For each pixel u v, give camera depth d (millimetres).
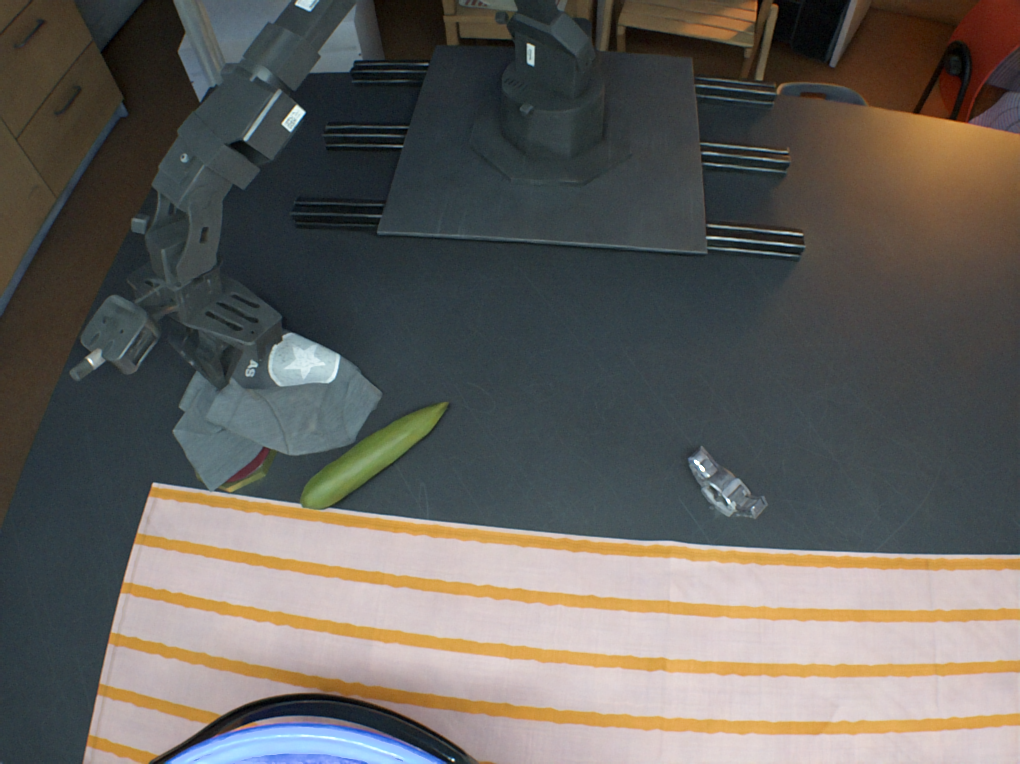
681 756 539
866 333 745
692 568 621
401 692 574
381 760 316
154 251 495
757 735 543
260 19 1608
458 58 958
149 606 613
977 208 843
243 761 323
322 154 916
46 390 1665
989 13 1479
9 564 632
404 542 643
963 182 868
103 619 606
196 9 893
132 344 470
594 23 2376
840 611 593
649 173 826
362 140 896
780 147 857
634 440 690
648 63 941
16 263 1791
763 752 536
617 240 773
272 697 421
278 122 467
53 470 688
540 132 797
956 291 772
